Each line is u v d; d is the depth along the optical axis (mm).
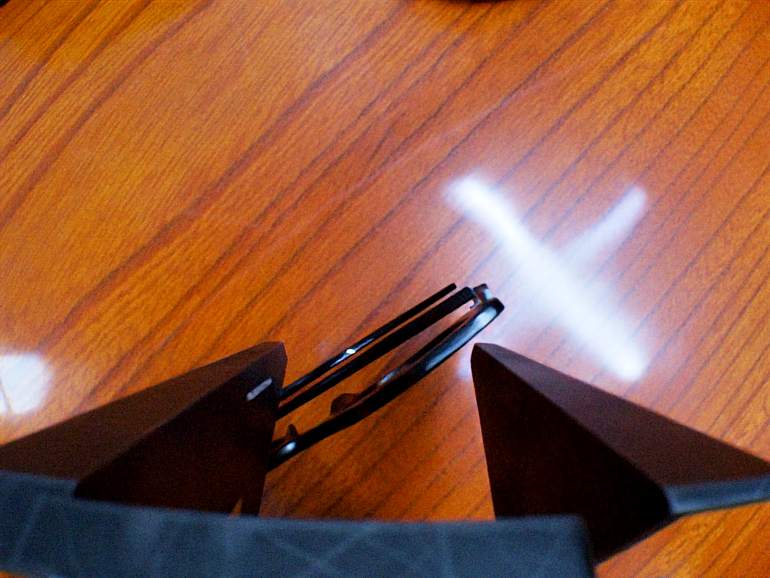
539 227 170
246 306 171
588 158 173
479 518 156
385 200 174
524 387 84
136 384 169
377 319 168
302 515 159
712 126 172
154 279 175
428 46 183
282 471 161
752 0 181
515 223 170
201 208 178
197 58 189
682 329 161
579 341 163
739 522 149
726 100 174
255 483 102
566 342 163
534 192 172
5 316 176
